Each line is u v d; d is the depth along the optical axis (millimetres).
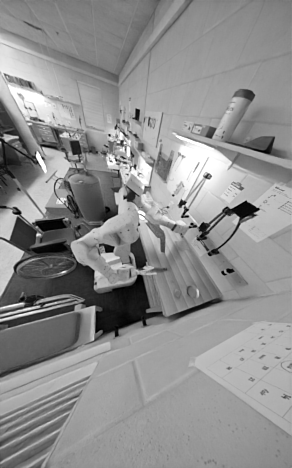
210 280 934
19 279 1377
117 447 117
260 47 527
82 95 4254
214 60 737
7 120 3053
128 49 2298
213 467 85
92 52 2881
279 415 102
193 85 921
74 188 1622
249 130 602
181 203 961
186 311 925
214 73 747
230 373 165
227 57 663
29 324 786
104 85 4185
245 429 100
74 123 4763
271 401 114
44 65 3590
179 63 1048
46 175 3234
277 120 500
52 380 371
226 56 667
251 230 639
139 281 1661
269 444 87
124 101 3620
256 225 614
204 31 781
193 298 802
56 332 783
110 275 617
